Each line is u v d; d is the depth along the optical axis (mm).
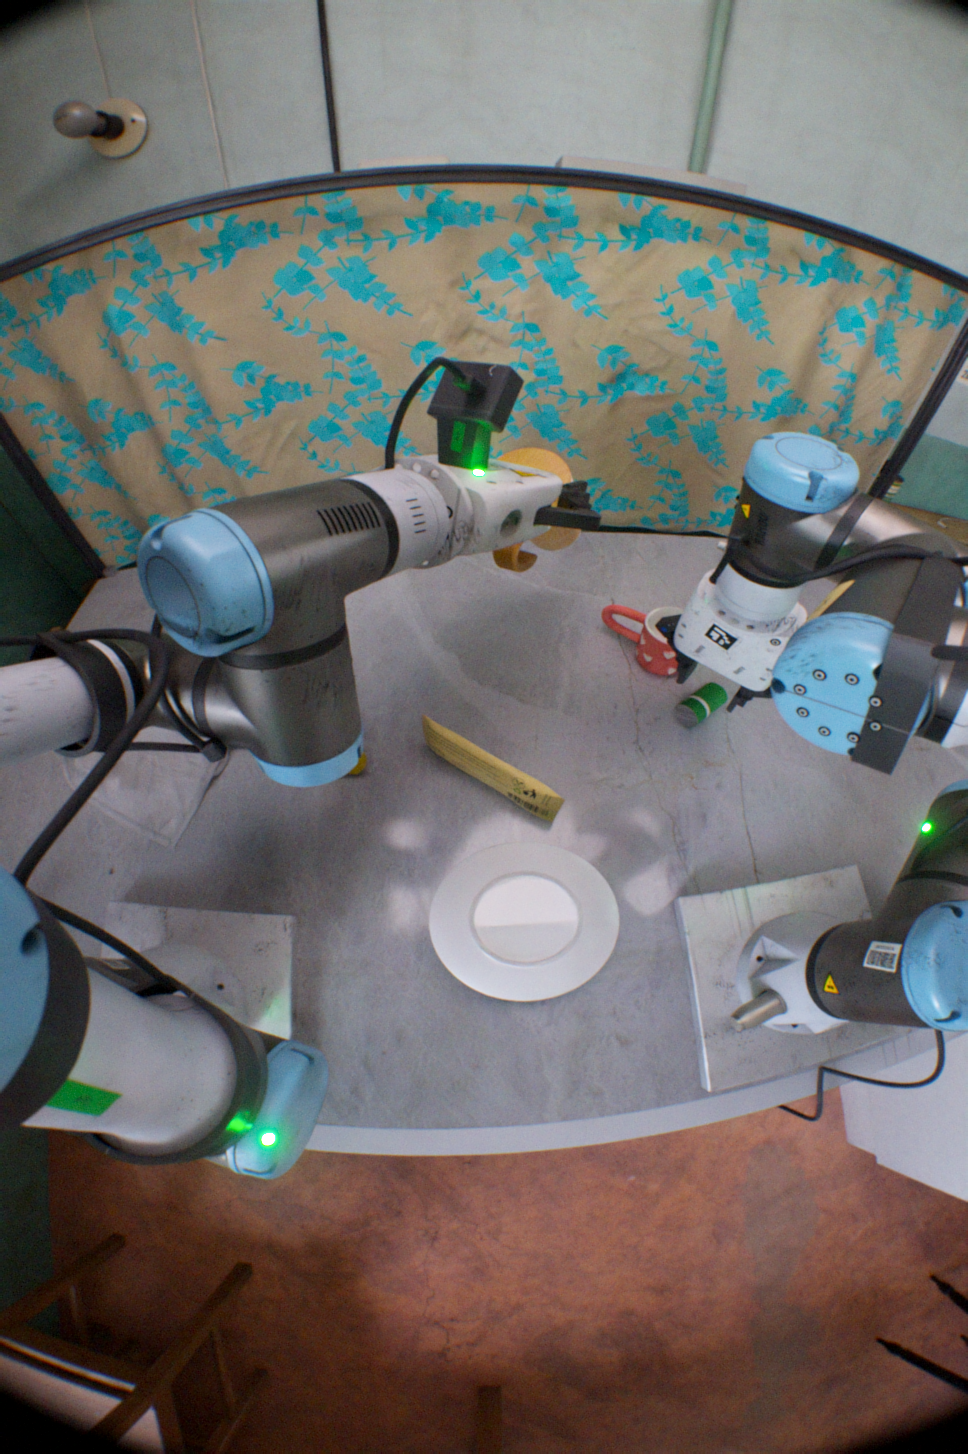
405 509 207
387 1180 690
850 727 154
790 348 442
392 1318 447
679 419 564
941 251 374
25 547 883
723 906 390
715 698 510
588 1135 284
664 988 361
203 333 387
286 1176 671
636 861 434
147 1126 101
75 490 547
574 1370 352
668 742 512
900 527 190
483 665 570
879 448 574
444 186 278
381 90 248
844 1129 714
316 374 473
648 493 692
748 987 326
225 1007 298
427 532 225
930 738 147
